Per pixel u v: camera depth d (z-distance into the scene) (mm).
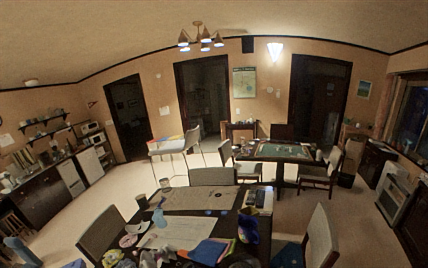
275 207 2172
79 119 2508
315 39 1798
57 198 2284
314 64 3318
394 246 1789
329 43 1823
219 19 1273
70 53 1059
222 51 2065
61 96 1895
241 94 2702
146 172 3173
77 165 2600
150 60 2059
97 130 2829
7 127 1242
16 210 1610
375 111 2596
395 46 1414
